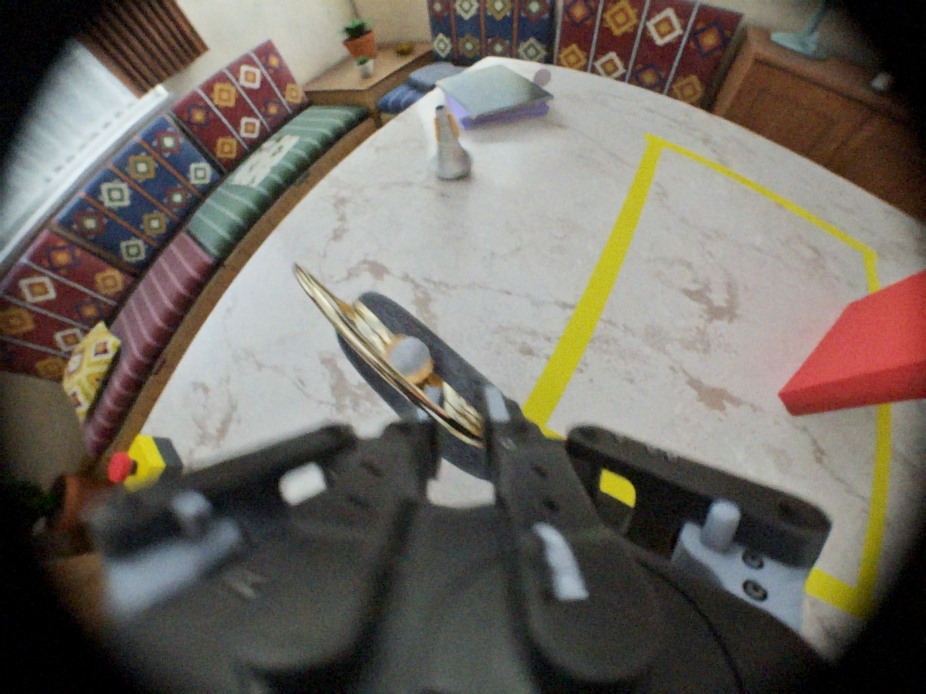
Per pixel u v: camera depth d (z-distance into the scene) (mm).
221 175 1212
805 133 567
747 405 249
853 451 199
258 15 933
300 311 363
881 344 151
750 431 237
